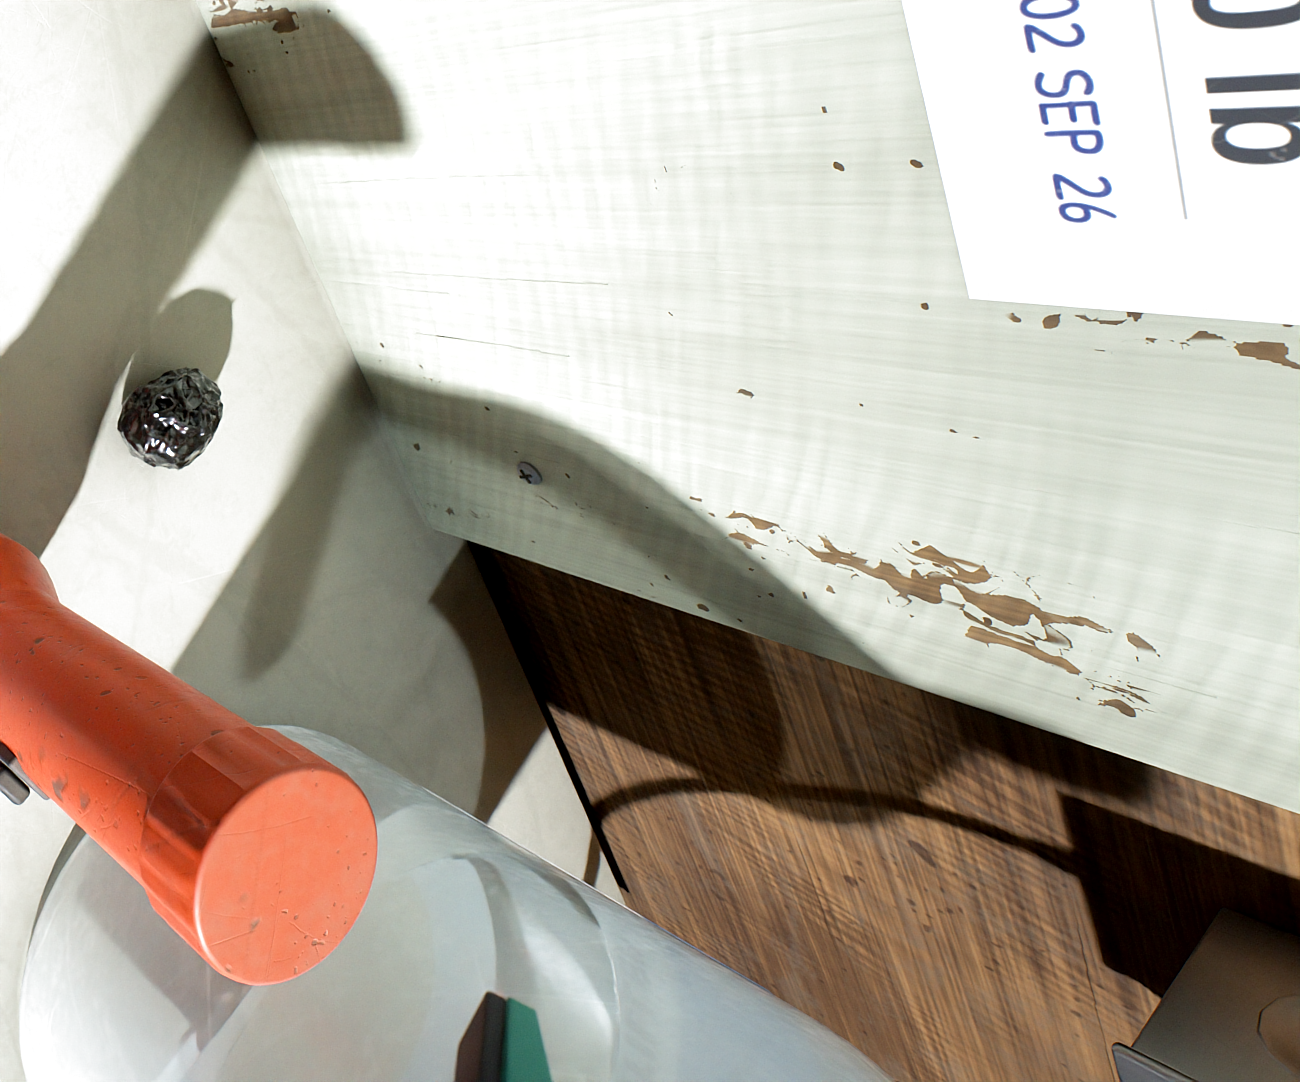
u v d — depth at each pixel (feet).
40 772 0.799
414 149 1.048
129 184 1.173
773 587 0.999
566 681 1.469
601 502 1.115
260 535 1.284
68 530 1.179
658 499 1.051
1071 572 0.777
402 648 1.391
